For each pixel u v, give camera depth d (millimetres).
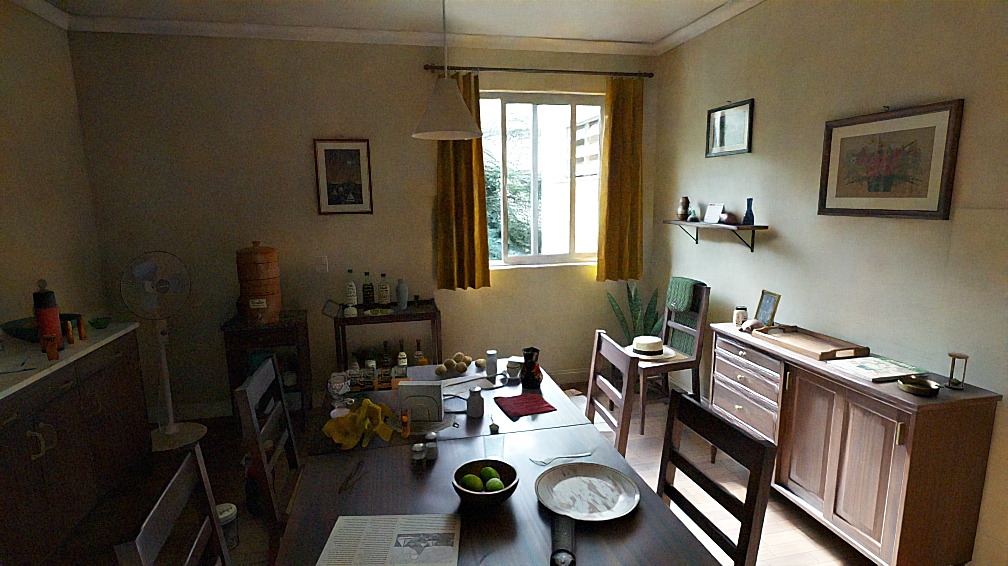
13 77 2636
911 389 1814
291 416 3651
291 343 3290
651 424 3434
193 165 3380
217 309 3557
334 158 3549
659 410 3652
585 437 1621
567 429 1678
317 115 3489
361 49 3480
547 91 3794
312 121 3489
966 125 1886
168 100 3288
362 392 2026
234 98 3366
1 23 2570
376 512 1252
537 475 1406
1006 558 1833
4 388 1817
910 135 2078
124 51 3194
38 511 1956
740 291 3155
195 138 3356
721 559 2161
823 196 2497
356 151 3572
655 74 3949
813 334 2523
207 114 3348
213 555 1302
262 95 3398
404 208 3714
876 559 1921
